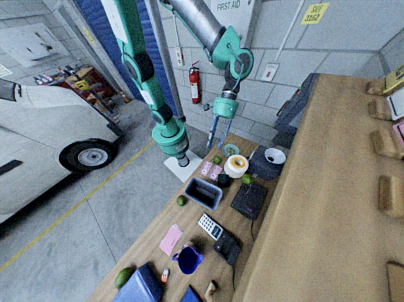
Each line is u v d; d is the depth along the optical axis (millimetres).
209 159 785
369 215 130
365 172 159
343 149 185
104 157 1908
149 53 1688
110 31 1881
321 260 114
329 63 643
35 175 1286
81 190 1761
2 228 1541
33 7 2326
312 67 698
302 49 670
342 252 115
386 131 181
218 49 266
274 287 107
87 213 1526
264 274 113
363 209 134
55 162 1375
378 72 448
